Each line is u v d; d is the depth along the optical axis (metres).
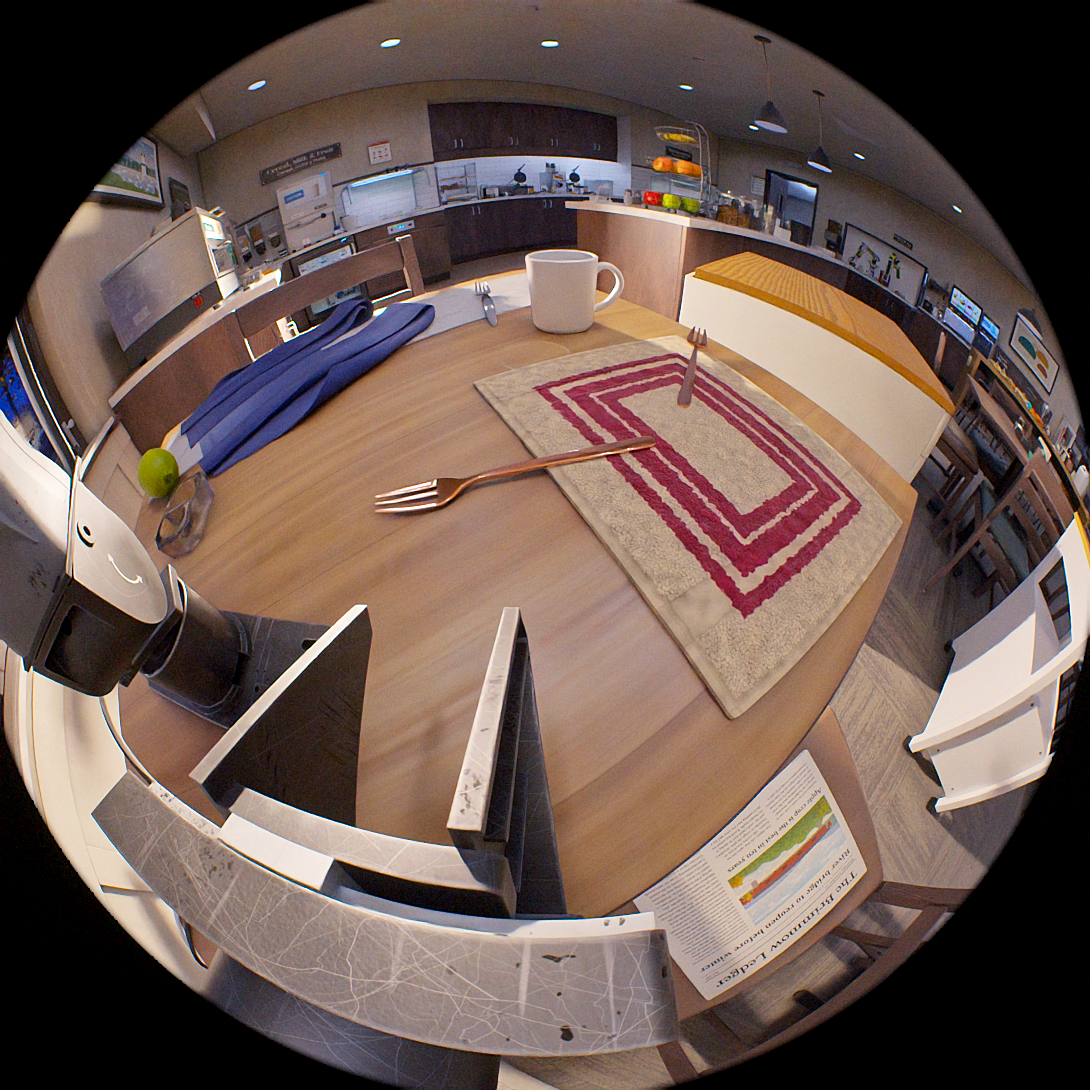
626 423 0.272
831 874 0.208
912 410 0.398
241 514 0.250
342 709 0.087
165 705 0.149
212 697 0.137
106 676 0.064
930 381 0.350
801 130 1.237
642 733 0.151
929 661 0.720
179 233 0.349
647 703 0.159
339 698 0.087
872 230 2.157
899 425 0.441
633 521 0.217
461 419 0.292
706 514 0.217
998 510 0.454
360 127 1.559
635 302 1.423
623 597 0.193
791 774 0.320
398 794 0.137
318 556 0.219
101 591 0.059
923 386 0.349
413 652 0.180
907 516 0.211
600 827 0.126
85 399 0.343
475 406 0.302
